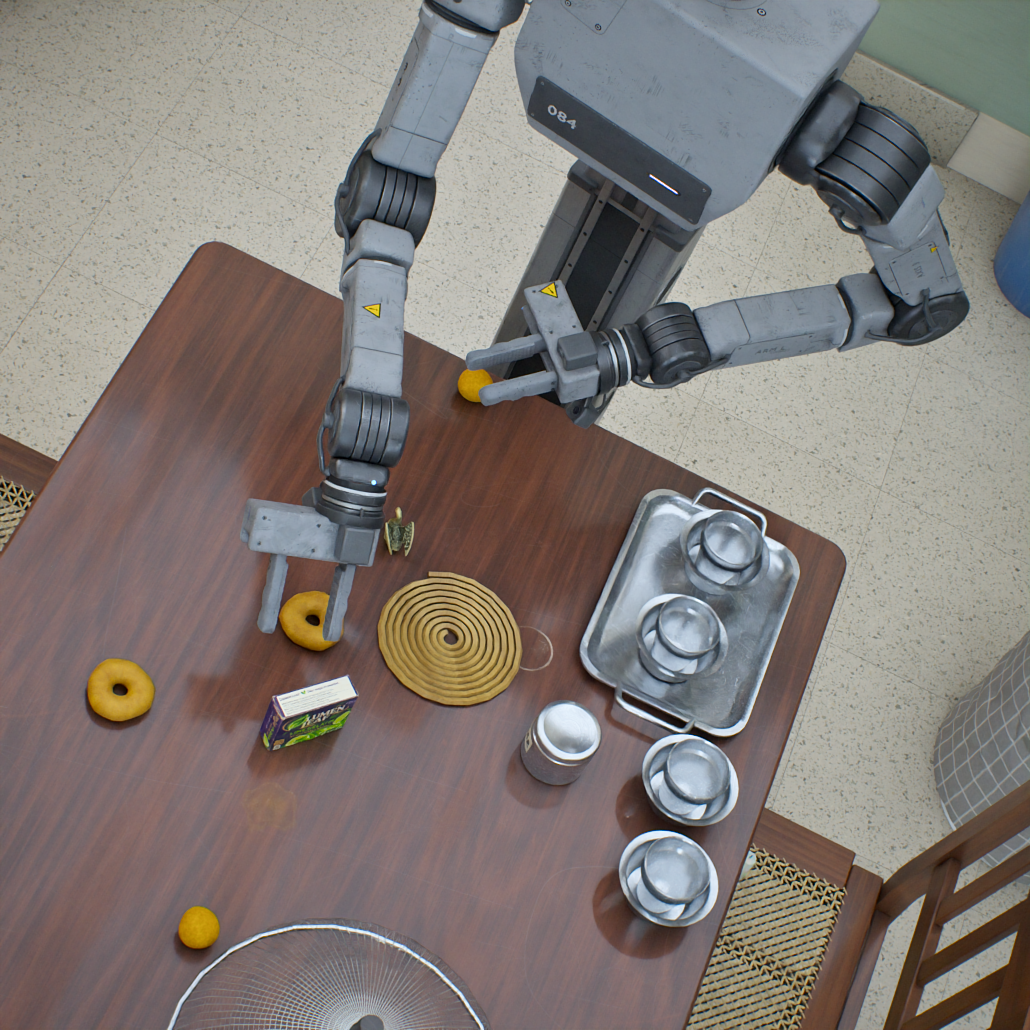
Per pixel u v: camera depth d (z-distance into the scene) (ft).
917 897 9.012
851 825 11.134
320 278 12.036
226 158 12.304
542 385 7.945
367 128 12.731
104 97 12.291
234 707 7.649
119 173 12.027
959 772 11.203
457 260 12.386
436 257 12.354
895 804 11.279
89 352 11.337
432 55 7.658
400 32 13.234
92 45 12.476
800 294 8.228
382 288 7.694
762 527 8.662
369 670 7.885
